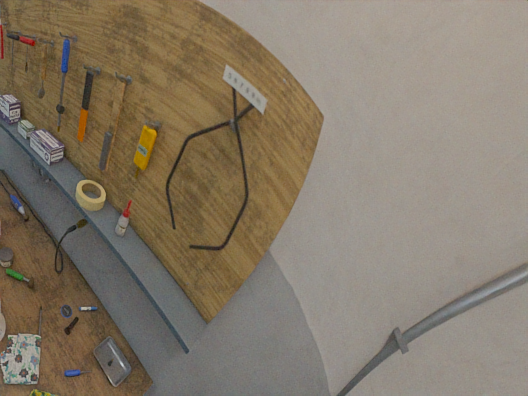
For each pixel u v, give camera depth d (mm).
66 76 771
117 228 739
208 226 505
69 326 1072
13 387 952
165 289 648
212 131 407
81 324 1102
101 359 1012
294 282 315
